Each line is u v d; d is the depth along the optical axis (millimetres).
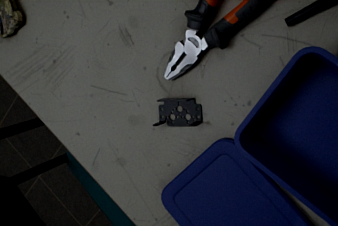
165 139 475
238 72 423
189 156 465
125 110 493
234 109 432
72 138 537
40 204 1603
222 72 431
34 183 1599
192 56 428
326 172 398
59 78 530
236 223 442
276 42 401
